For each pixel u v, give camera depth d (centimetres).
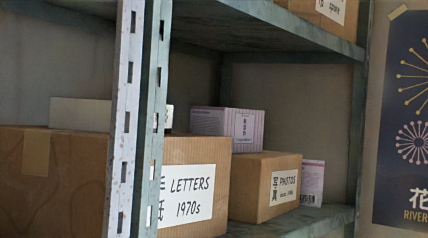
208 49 148.0
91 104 78.2
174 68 137.6
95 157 68.6
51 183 72.2
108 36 116.0
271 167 108.0
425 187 132.5
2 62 94.0
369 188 138.6
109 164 59.5
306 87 146.9
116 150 55.5
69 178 70.7
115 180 55.6
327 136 143.9
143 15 58.0
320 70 145.3
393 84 136.4
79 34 108.8
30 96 99.3
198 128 113.2
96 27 110.3
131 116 57.2
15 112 96.8
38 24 100.0
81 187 69.6
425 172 132.5
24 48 97.7
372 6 135.4
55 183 71.9
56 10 101.2
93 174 68.7
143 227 60.2
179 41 135.8
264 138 152.2
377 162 137.7
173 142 78.9
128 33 56.0
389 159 136.4
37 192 73.4
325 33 108.5
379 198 137.3
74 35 107.6
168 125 87.0
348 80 141.7
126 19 55.7
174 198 79.8
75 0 95.0
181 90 140.9
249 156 106.9
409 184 134.1
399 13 136.3
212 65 153.7
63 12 102.6
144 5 58.1
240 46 140.8
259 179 103.2
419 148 133.3
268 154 116.6
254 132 118.8
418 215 133.0
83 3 97.2
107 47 115.9
